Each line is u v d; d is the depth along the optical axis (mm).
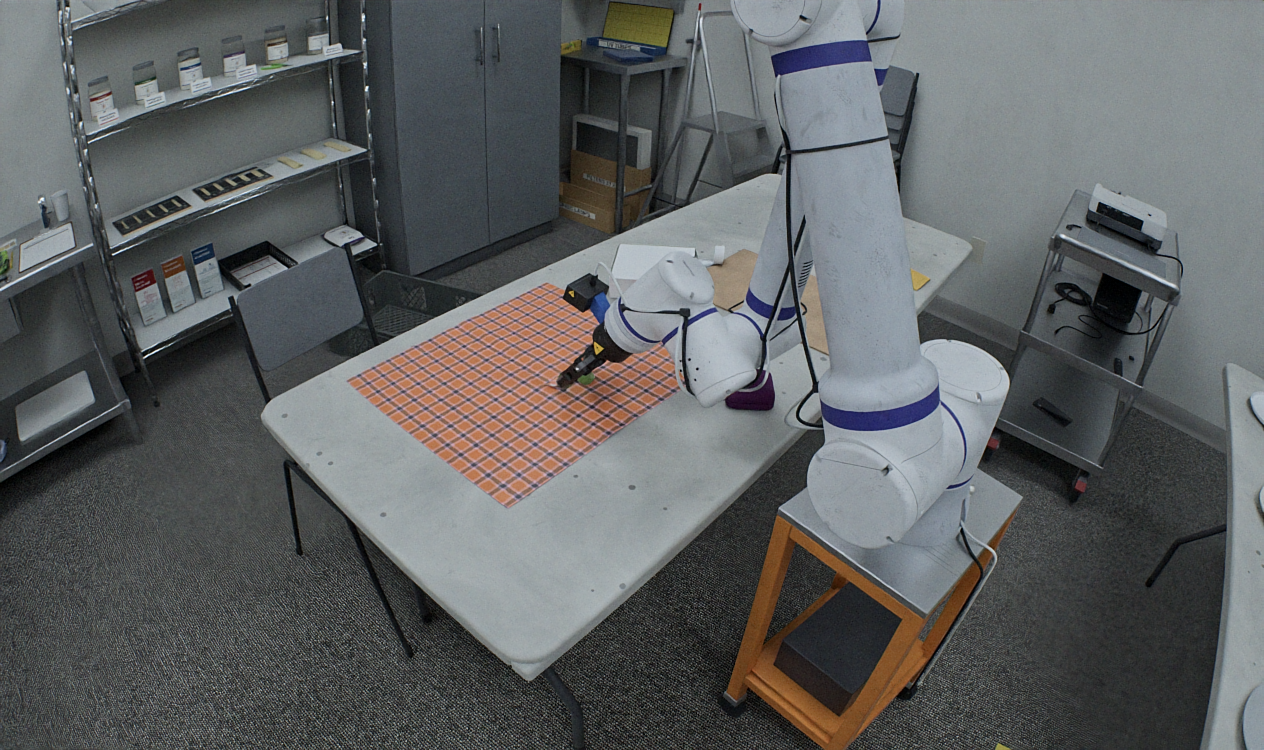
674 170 3802
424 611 1651
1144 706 1405
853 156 739
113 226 2067
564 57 3293
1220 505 2054
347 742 1358
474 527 1012
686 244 1847
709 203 2100
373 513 1017
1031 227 2657
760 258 1087
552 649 849
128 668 1378
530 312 1523
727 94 3378
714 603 1792
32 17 1528
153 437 2143
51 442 1770
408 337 1422
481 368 1343
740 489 1127
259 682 1447
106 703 1269
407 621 1675
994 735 1413
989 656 1620
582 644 1666
